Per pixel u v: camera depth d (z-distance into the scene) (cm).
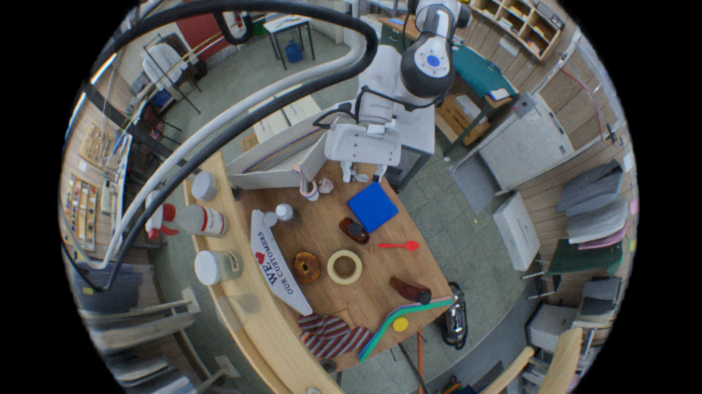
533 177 97.9
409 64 20.9
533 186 118.5
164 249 141.0
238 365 111.9
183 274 135.2
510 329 116.1
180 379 31.3
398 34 111.7
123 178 85.6
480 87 81.2
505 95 79.5
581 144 43.9
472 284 135.0
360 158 35.1
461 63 83.1
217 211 36.2
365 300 54.4
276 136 53.8
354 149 33.6
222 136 7.8
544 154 78.6
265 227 56.8
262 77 204.0
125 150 97.4
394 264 57.3
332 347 49.0
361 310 53.5
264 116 8.4
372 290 55.2
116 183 78.0
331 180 64.7
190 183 39.2
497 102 80.0
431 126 88.8
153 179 7.4
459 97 129.5
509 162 120.5
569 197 59.3
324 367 45.3
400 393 106.2
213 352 113.1
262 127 82.2
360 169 65.7
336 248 58.8
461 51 91.3
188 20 93.6
